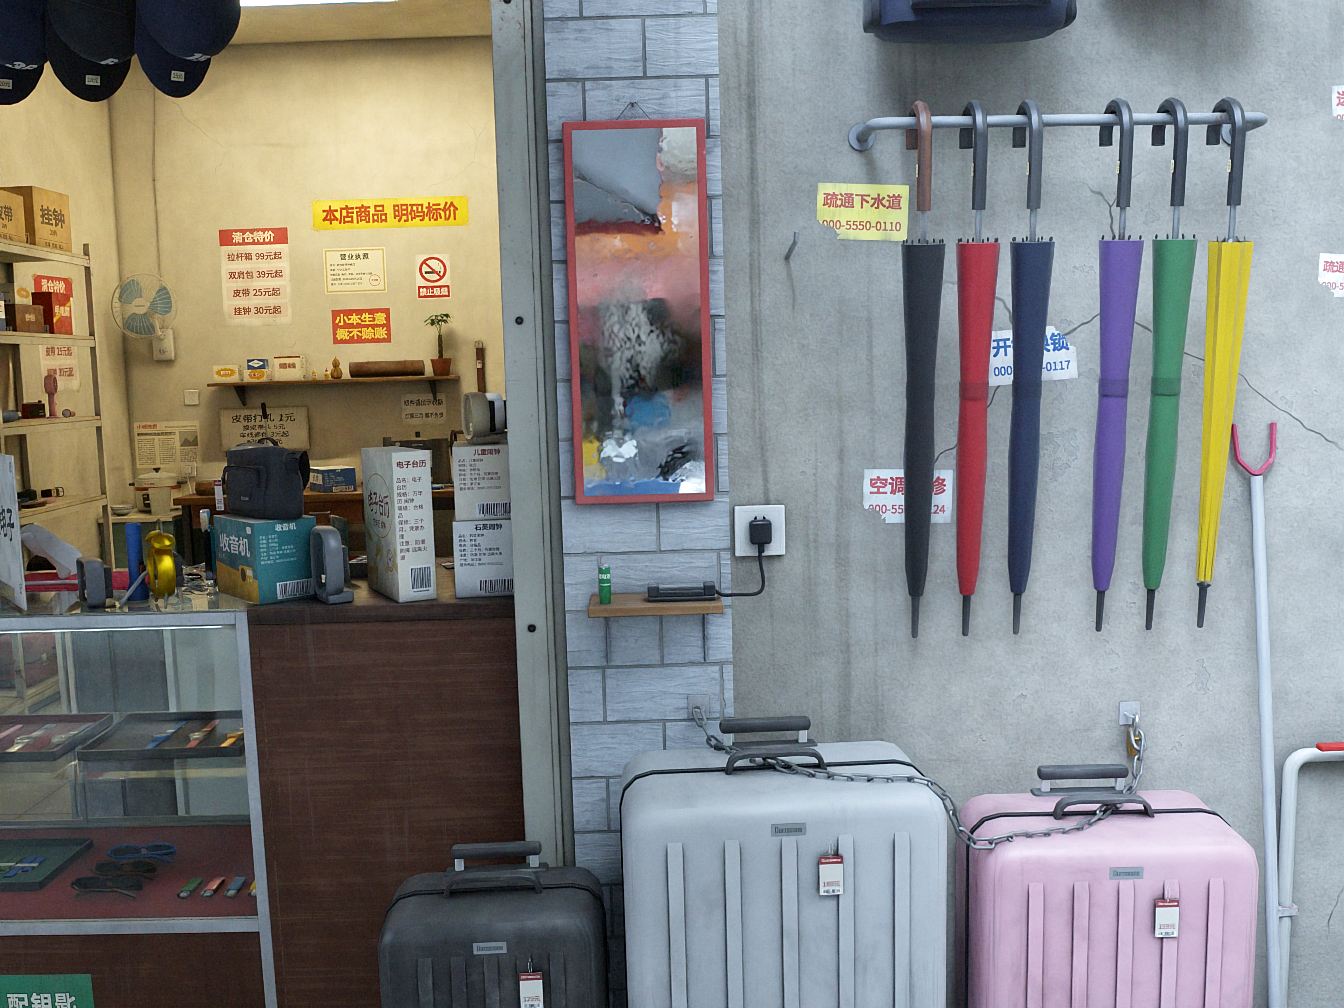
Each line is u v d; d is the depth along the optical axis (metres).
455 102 7.028
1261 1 1.993
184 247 7.097
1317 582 2.104
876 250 2.031
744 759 1.966
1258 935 2.174
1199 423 2.070
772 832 1.780
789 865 1.782
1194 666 2.117
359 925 2.273
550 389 2.074
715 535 2.080
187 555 6.785
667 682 2.107
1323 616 2.110
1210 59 2.003
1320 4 1.995
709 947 1.795
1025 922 1.842
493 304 7.159
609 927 2.155
